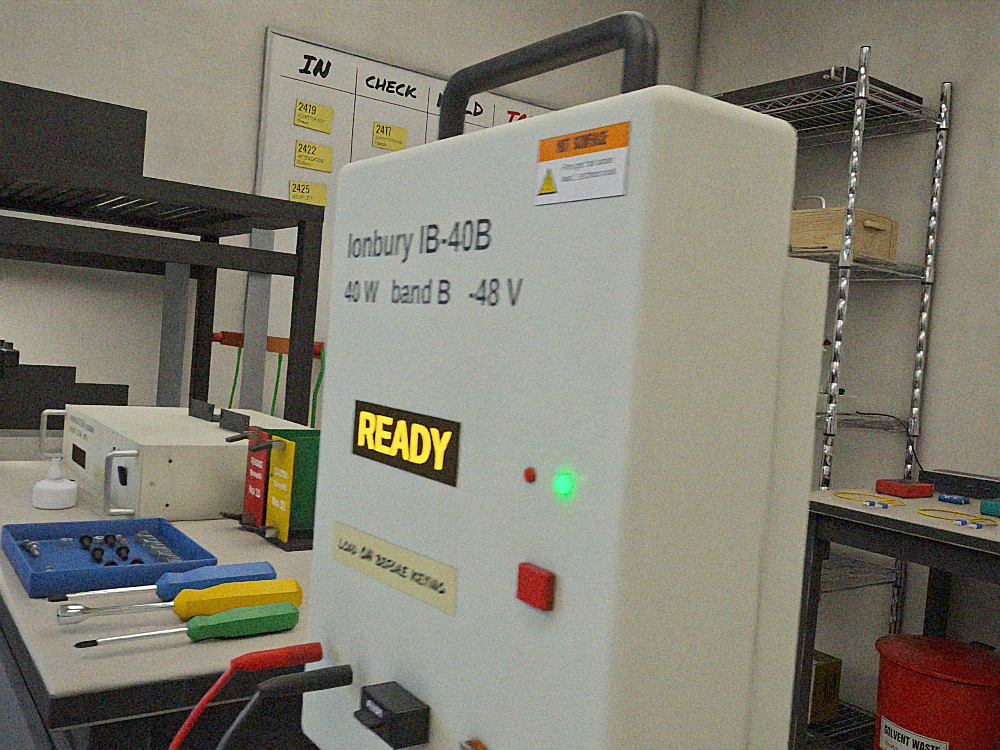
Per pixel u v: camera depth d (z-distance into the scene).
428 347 0.411
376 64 2.406
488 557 0.367
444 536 0.394
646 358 0.303
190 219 1.923
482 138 0.382
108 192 1.459
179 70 2.130
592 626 0.315
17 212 1.958
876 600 2.478
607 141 0.317
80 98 1.453
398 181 0.439
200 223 1.866
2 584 0.752
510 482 0.357
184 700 0.600
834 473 2.602
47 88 1.974
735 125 0.317
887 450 2.473
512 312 0.360
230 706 0.661
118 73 2.054
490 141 0.377
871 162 2.554
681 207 0.305
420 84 2.486
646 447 0.304
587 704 0.316
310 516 0.985
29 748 0.876
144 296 2.122
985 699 1.906
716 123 0.311
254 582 0.724
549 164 0.343
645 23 0.359
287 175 2.288
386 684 0.420
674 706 0.321
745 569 0.338
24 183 1.572
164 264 2.031
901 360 2.453
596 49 0.380
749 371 0.331
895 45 2.512
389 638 0.430
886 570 2.403
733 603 0.335
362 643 0.452
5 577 0.770
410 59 2.476
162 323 2.036
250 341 1.614
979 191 2.305
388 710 0.394
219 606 0.700
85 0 2.004
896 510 1.840
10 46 1.928
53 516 1.008
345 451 0.475
